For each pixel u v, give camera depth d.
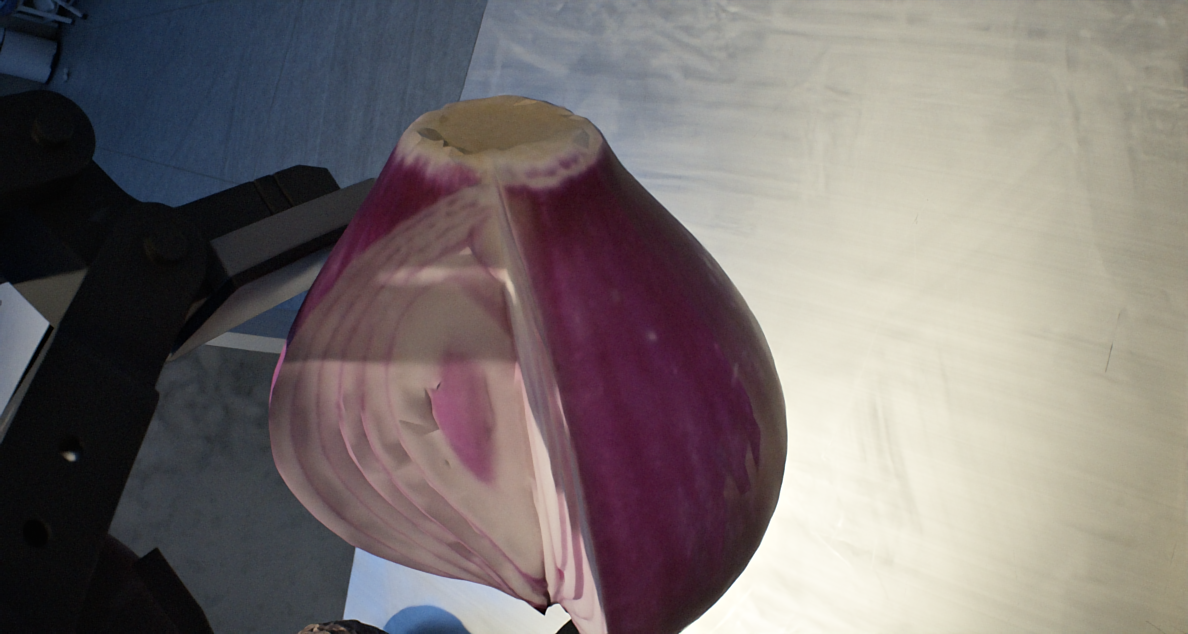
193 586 1.072
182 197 2.737
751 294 0.319
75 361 0.072
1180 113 0.226
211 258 0.100
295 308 2.138
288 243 0.109
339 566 1.250
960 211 0.272
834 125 0.305
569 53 0.395
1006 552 0.248
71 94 4.101
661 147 0.354
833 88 0.307
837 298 0.297
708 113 0.341
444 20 1.897
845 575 0.281
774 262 0.315
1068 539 0.236
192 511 1.062
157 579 0.076
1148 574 0.218
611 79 0.376
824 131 0.308
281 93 2.356
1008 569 0.246
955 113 0.276
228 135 2.555
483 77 0.431
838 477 0.288
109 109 3.517
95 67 3.835
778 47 0.324
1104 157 0.242
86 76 3.934
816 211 0.306
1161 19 0.231
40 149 0.083
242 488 1.116
